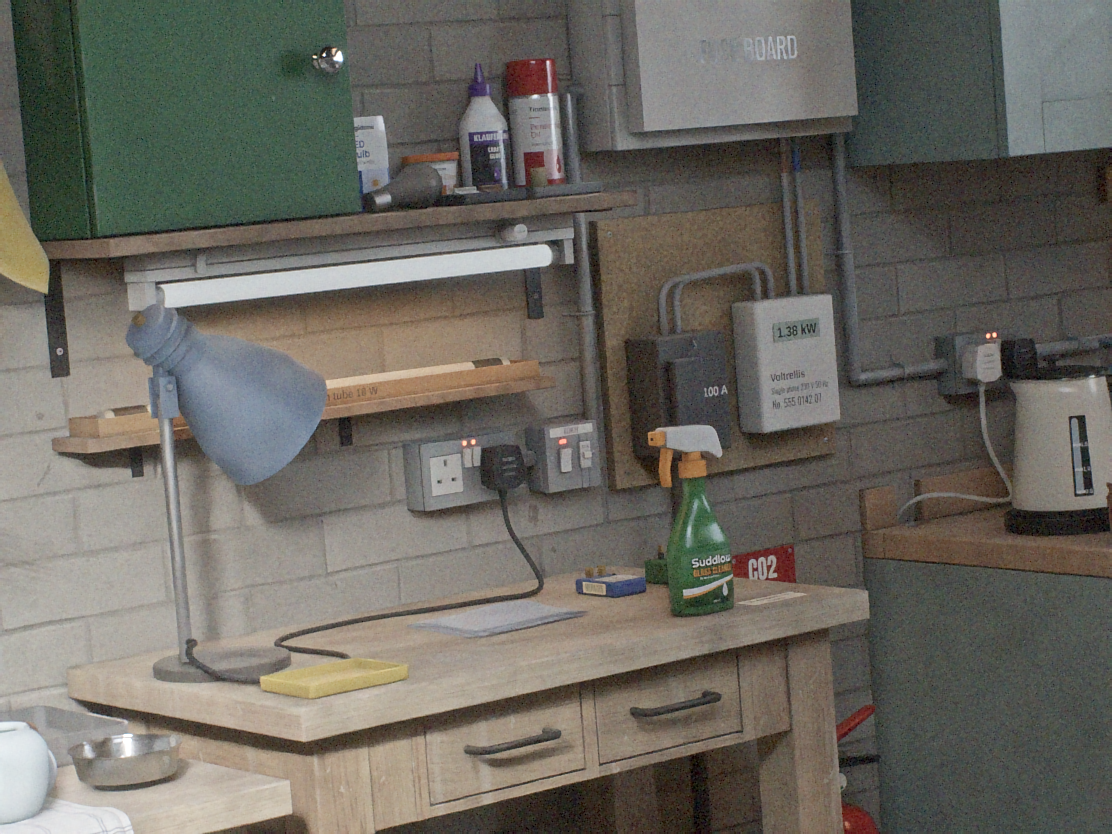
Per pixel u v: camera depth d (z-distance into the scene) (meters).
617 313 4.100
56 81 3.492
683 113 4.033
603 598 3.830
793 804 3.731
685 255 4.171
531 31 4.023
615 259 4.096
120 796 3.200
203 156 3.544
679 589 3.636
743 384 4.218
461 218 3.723
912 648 4.353
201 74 3.539
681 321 4.169
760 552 4.289
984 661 4.246
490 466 3.913
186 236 3.485
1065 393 4.216
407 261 3.752
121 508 3.660
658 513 4.175
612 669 3.493
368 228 3.639
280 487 3.798
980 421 4.556
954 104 4.197
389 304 3.893
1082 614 4.096
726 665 3.651
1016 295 4.597
